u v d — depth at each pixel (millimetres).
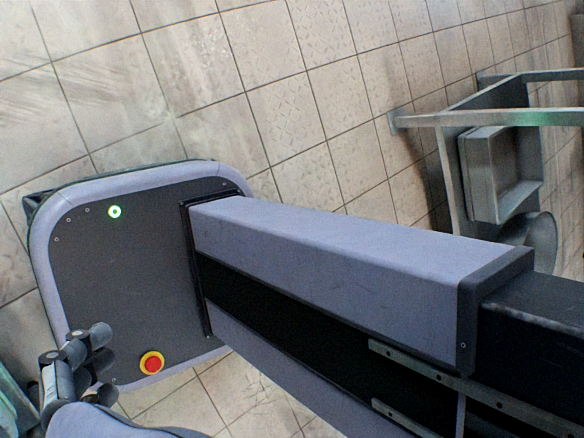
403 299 369
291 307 534
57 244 642
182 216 759
